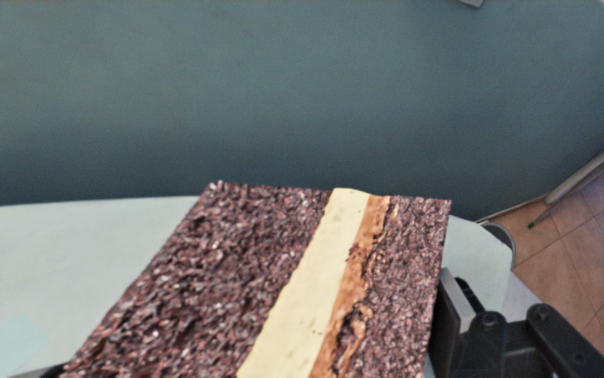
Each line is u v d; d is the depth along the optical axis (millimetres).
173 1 154
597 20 380
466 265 284
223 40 181
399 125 348
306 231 71
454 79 329
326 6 195
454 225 307
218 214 62
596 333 1150
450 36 273
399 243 83
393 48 251
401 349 71
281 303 62
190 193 269
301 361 59
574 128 743
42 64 149
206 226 60
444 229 93
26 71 148
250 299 60
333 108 273
